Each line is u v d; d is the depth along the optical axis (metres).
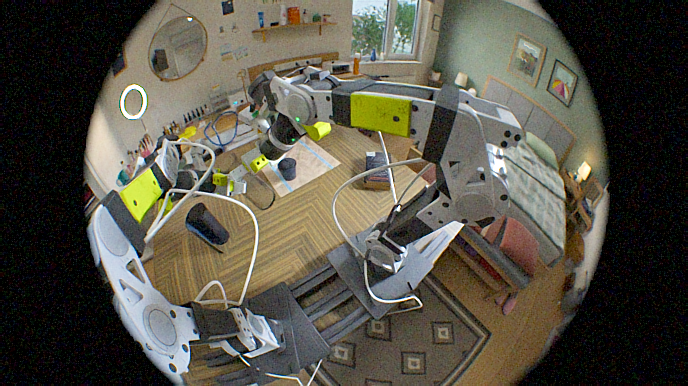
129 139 0.742
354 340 0.840
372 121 0.175
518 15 0.904
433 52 2.435
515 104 1.752
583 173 0.949
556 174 1.143
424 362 0.699
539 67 1.132
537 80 1.278
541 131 1.535
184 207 0.603
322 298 0.406
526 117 1.679
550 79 1.065
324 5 1.161
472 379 0.512
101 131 0.367
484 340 0.714
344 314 0.410
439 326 0.864
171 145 0.216
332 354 0.771
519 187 1.000
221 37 0.887
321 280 0.439
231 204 0.637
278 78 0.204
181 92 0.942
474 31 1.680
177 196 0.248
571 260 0.869
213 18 0.727
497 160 0.151
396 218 0.321
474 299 0.962
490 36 1.524
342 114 0.189
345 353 0.779
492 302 0.913
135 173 0.148
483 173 0.141
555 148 1.398
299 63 1.401
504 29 1.261
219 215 0.597
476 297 0.969
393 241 0.294
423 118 0.147
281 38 1.206
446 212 0.197
